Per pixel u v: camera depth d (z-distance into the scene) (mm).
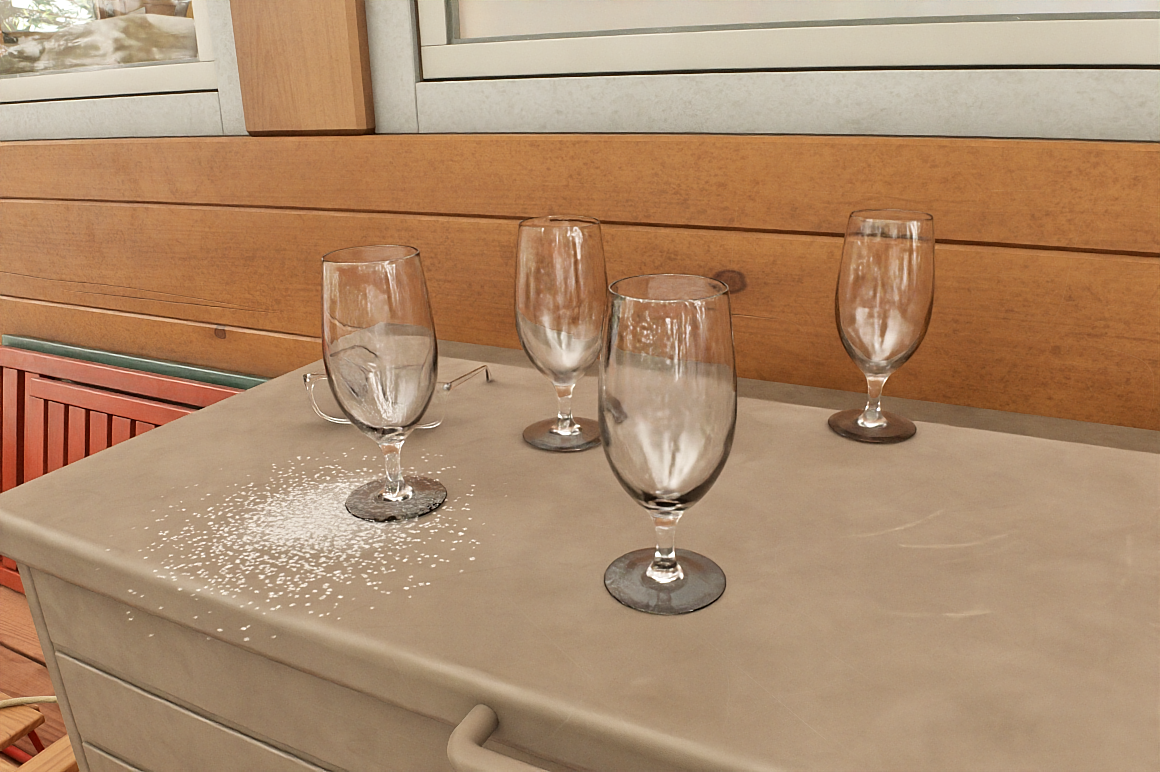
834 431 734
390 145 1073
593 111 979
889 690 420
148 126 1310
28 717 982
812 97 868
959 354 846
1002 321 818
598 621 483
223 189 1227
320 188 1145
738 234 912
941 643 453
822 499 616
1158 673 421
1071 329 793
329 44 1079
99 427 1357
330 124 1117
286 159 1156
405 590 517
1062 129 777
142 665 617
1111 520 572
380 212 1117
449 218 1070
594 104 976
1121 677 420
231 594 520
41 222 1449
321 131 1130
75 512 622
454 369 922
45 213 1436
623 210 960
